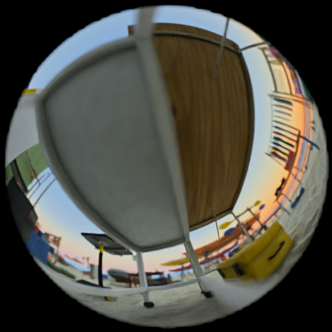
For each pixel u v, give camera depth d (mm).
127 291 174
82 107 178
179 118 414
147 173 316
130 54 137
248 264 162
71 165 239
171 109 388
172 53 249
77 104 167
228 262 297
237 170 661
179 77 321
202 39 188
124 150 267
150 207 391
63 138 193
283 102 895
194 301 171
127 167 292
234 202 863
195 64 291
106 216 372
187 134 456
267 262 105
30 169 568
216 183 661
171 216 451
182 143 472
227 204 866
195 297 235
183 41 206
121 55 132
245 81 345
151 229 478
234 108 431
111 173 288
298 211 265
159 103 199
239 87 367
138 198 356
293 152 607
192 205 711
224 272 304
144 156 289
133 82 187
